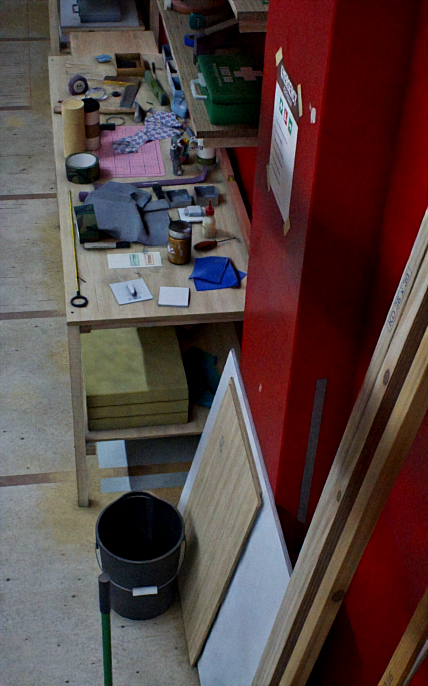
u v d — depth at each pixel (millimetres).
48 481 3464
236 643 2631
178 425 3270
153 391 3172
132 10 5693
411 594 1981
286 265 2197
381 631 2195
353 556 1618
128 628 3030
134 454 3579
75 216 3158
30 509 3366
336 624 2579
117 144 3626
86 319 2864
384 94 1831
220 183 3465
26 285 4310
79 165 3483
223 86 2718
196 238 3201
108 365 3251
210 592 2827
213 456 2927
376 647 2241
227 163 3470
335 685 2631
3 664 2919
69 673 2906
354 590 2389
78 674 2905
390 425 1473
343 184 1940
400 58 1790
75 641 2987
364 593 2307
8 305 4199
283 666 1942
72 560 3213
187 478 3246
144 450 3596
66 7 5685
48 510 3366
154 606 3018
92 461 3545
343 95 1819
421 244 1421
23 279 4341
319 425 2350
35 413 3716
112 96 3928
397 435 1452
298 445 2383
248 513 2583
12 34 6278
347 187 1946
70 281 2999
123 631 3021
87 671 2913
